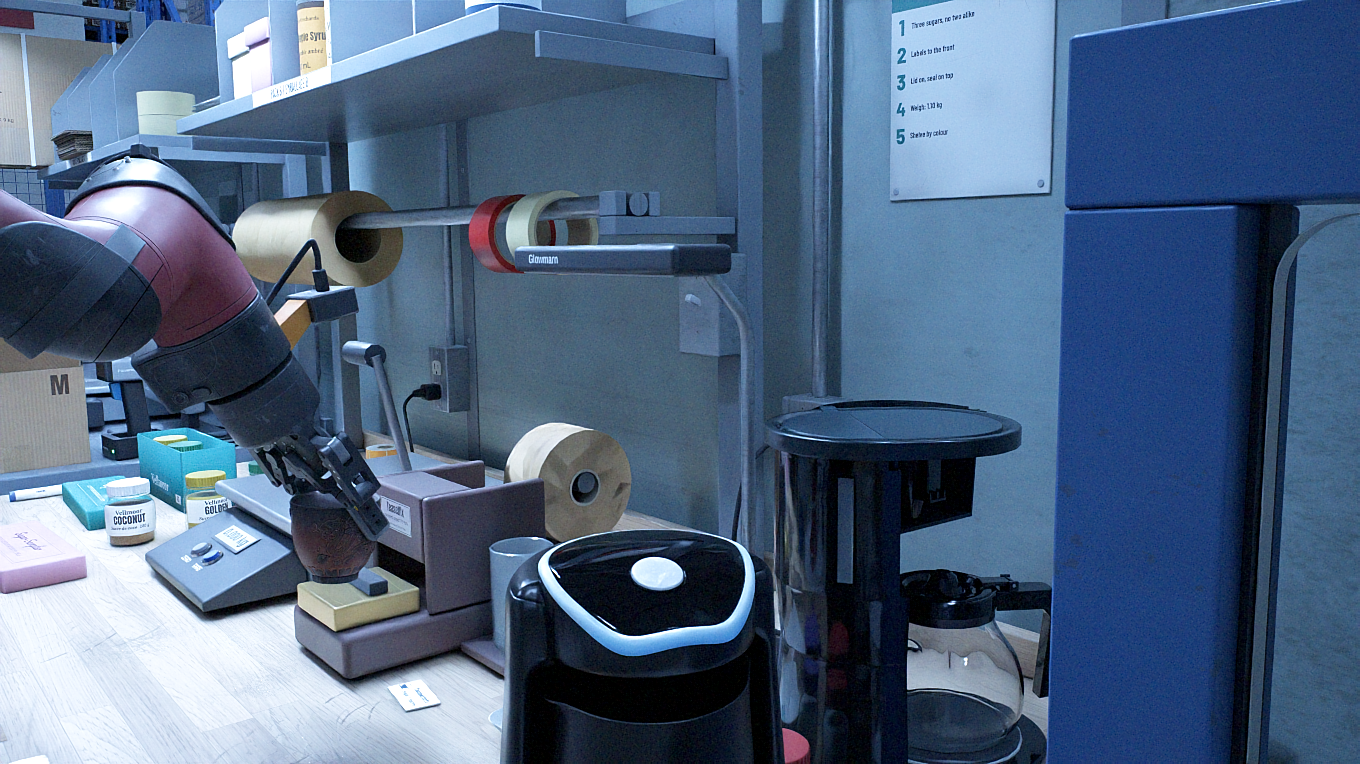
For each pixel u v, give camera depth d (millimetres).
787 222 1254
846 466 719
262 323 797
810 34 1200
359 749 873
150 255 670
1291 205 458
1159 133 454
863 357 1182
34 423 2010
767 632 561
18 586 1289
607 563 528
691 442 1428
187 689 996
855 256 1178
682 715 599
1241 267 439
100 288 626
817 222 1180
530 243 1182
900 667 739
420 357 2037
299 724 920
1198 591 459
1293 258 454
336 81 1323
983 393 1065
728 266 829
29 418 2004
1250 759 479
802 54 1212
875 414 821
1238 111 429
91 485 1736
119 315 639
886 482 717
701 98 1351
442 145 1843
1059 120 975
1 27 6826
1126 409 477
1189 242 449
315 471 850
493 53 1137
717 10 1183
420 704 951
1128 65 462
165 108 2165
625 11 1350
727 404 1229
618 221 1085
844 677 742
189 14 6270
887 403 984
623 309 1520
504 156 1733
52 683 1013
